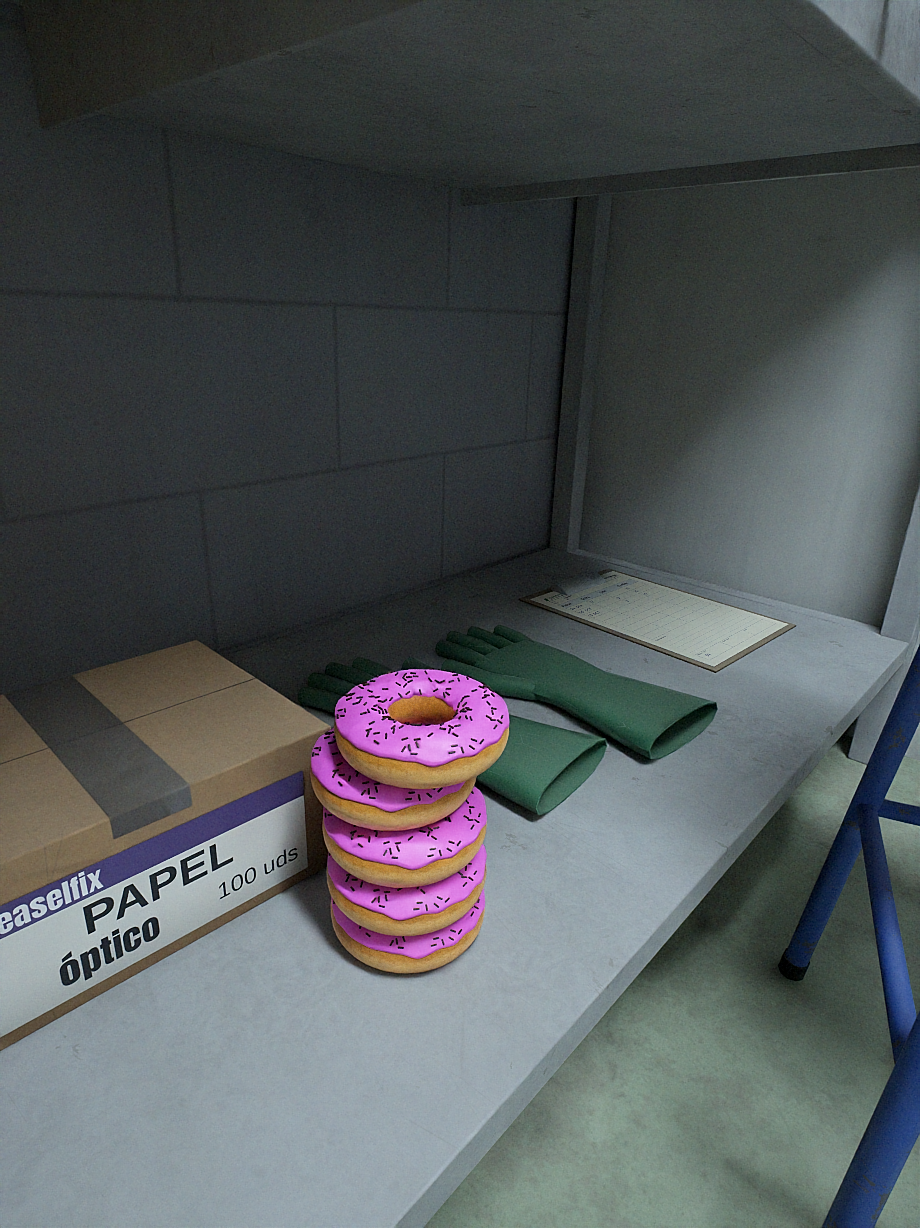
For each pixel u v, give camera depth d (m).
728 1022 0.681
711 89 0.479
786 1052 0.655
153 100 0.548
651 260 1.182
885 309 0.988
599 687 0.791
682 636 0.993
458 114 0.559
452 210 0.998
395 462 1.046
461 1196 0.540
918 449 1.004
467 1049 0.429
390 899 0.445
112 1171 0.363
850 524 1.085
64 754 0.484
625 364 1.257
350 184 0.872
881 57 0.392
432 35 0.402
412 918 0.443
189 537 0.842
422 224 0.967
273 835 0.517
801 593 1.158
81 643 0.783
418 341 1.016
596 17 0.371
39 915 0.411
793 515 1.136
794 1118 0.600
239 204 0.781
